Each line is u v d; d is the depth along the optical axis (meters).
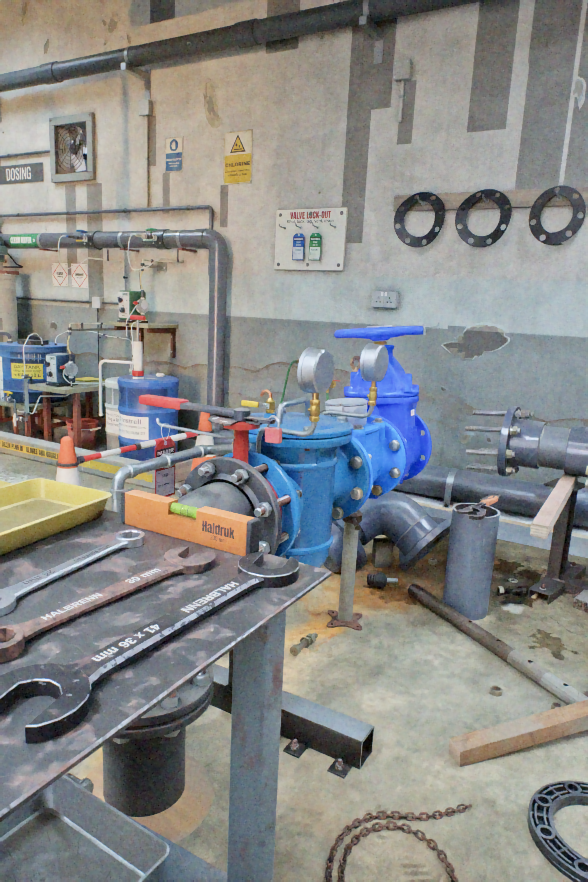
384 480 2.134
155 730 1.192
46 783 0.442
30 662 0.581
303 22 3.306
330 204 3.602
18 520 0.929
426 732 1.627
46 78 4.284
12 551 0.828
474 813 1.371
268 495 1.415
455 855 1.263
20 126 4.740
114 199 4.399
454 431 3.461
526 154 3.053
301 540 1.652
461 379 3.393
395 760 1.521
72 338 4.841
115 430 4.158
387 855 1.255
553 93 2.952
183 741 1.333
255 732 0.808
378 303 3.515
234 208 3.925
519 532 2.997
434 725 1.656
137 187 4.280
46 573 0.744
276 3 3.562
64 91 4.463
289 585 0.766
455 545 2.214
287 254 3.773
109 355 4.675
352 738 1.479
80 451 3.875
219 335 3.958
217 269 3.866
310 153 3.611
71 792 1.018
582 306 3.041
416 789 1.431
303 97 3.575
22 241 4.686
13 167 4.844
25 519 0.935
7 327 4.684
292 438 1.549
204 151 3.965
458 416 3.435
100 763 1.466
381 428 2.040
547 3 2.904
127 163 4.288
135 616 0.674
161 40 3.782
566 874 1.224
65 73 4.195
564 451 2.367
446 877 1.213
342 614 2.159
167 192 4.161
